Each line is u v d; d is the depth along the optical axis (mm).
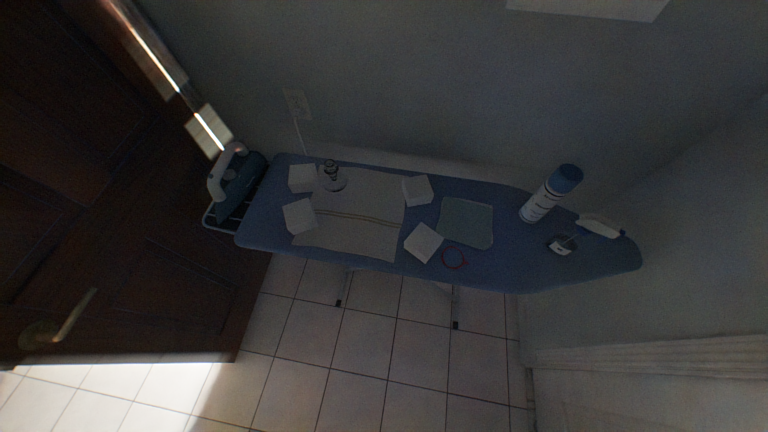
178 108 885
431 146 902
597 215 637
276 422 1280
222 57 747
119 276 755
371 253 778
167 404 1311
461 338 1468
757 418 545
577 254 784
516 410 1312
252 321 1502
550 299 1267
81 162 637
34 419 1277
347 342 1454
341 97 793
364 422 1283
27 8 524
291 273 1640
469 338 1469
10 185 533
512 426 1280
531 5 517
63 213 622
